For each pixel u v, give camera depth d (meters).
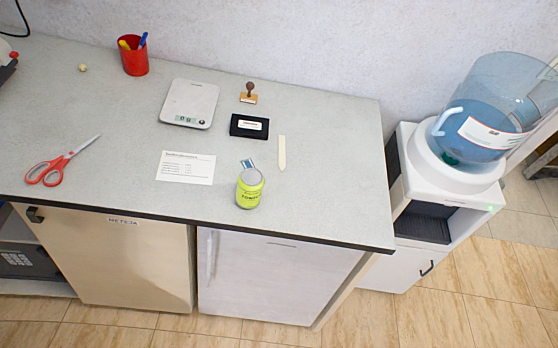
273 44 1.257
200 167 1.081
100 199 0.972
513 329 1.937
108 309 1.674
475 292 2.018
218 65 1.338
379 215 1.087
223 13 1.188
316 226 1.029
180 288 1.420
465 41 1.209
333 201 1.089
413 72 1.305
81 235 1.135
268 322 1.746
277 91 1.332
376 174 1.178
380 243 1.032
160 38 1.275
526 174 2.568
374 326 1.819
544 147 2.540
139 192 1.002
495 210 1.280
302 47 1.258
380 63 1.285
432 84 1.339
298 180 1.113
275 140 1.193
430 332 1.850
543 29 1.175
